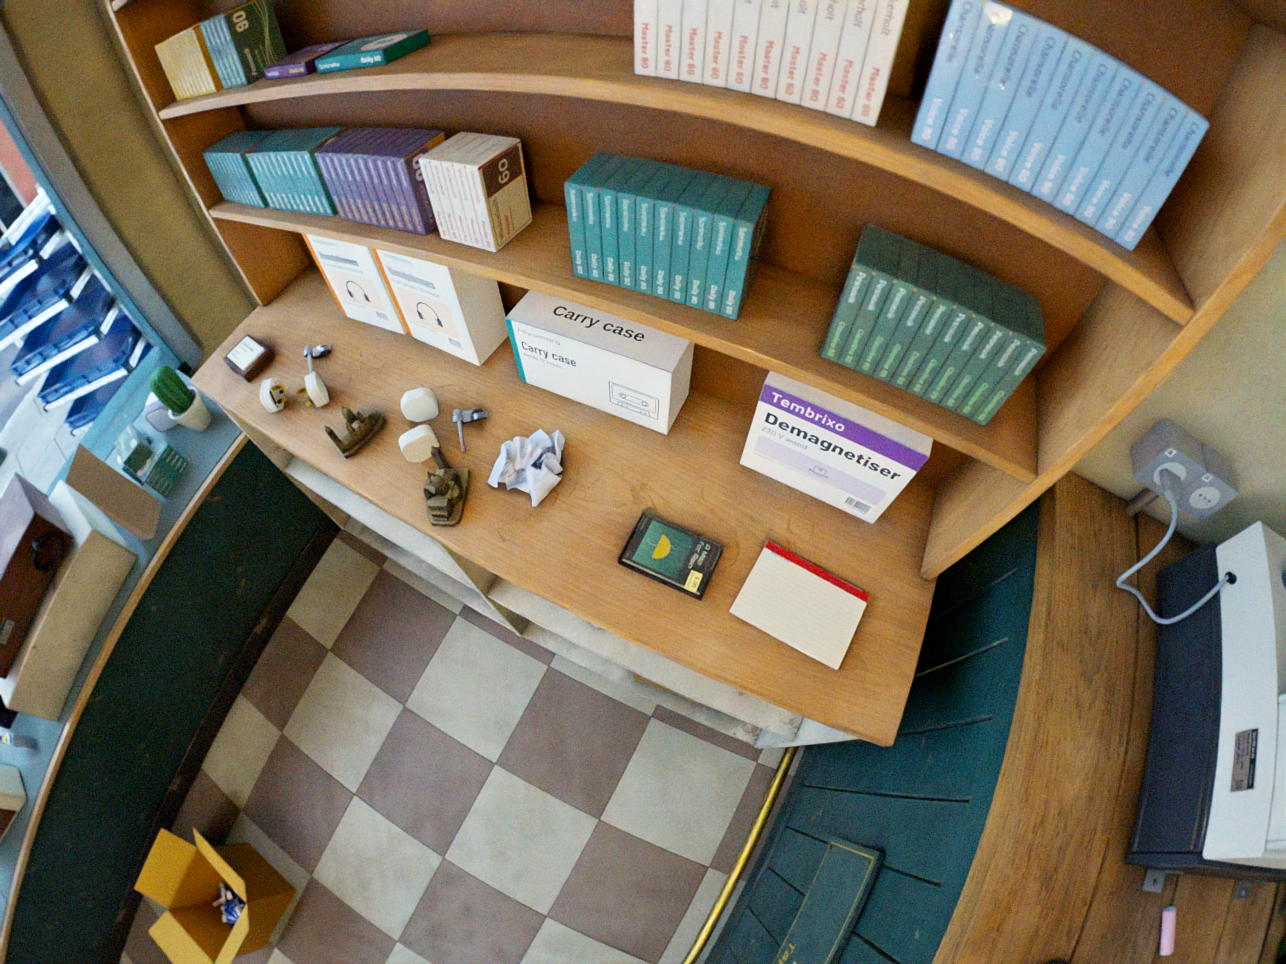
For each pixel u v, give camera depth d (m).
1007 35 0.181
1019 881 0.314
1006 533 0.655
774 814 1.138
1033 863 0.321
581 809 1.147
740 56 0.271
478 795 1.153
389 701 1.262
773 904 0.784
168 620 0.940
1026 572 0.546
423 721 1.241
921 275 0.364
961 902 0.331
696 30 0.265
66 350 1.096
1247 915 0.207
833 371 0.453
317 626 1.355
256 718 1.197
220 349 0.837
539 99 0.467
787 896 0.752
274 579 1.291
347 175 0.516
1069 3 0.188
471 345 0.752
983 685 0.549
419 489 0.684
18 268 0.775
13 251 0.900
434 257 0.543
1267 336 0.258
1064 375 0.397
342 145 0.501
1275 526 0.369
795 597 0.609
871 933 0.458
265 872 0.934
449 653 1.338
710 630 0.596
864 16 0.216
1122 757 0.359
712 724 1.171
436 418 0.743
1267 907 0.198
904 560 0.638
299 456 0.719
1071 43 0.161
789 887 0.769
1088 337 0.362
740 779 1.187
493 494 0.681
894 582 0.623
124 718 0.820
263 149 0.534
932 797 0.529
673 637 0.592
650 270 0.471
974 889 0.327
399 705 1.258
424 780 1.162
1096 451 0.495
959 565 0.783
